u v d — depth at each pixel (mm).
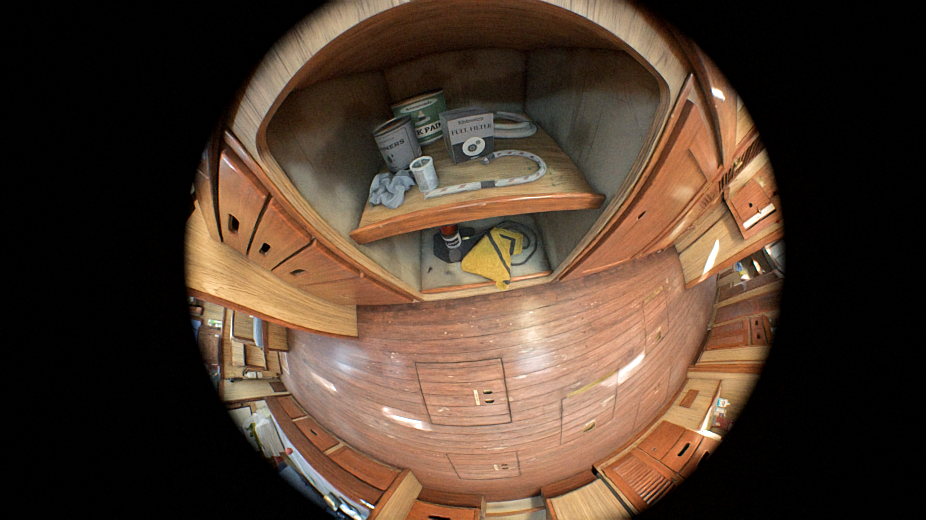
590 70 82
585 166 283
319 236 150
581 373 535
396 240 456
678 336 420
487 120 243
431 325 673
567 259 448
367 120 225
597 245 332
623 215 224
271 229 65
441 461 282
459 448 363
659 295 619
